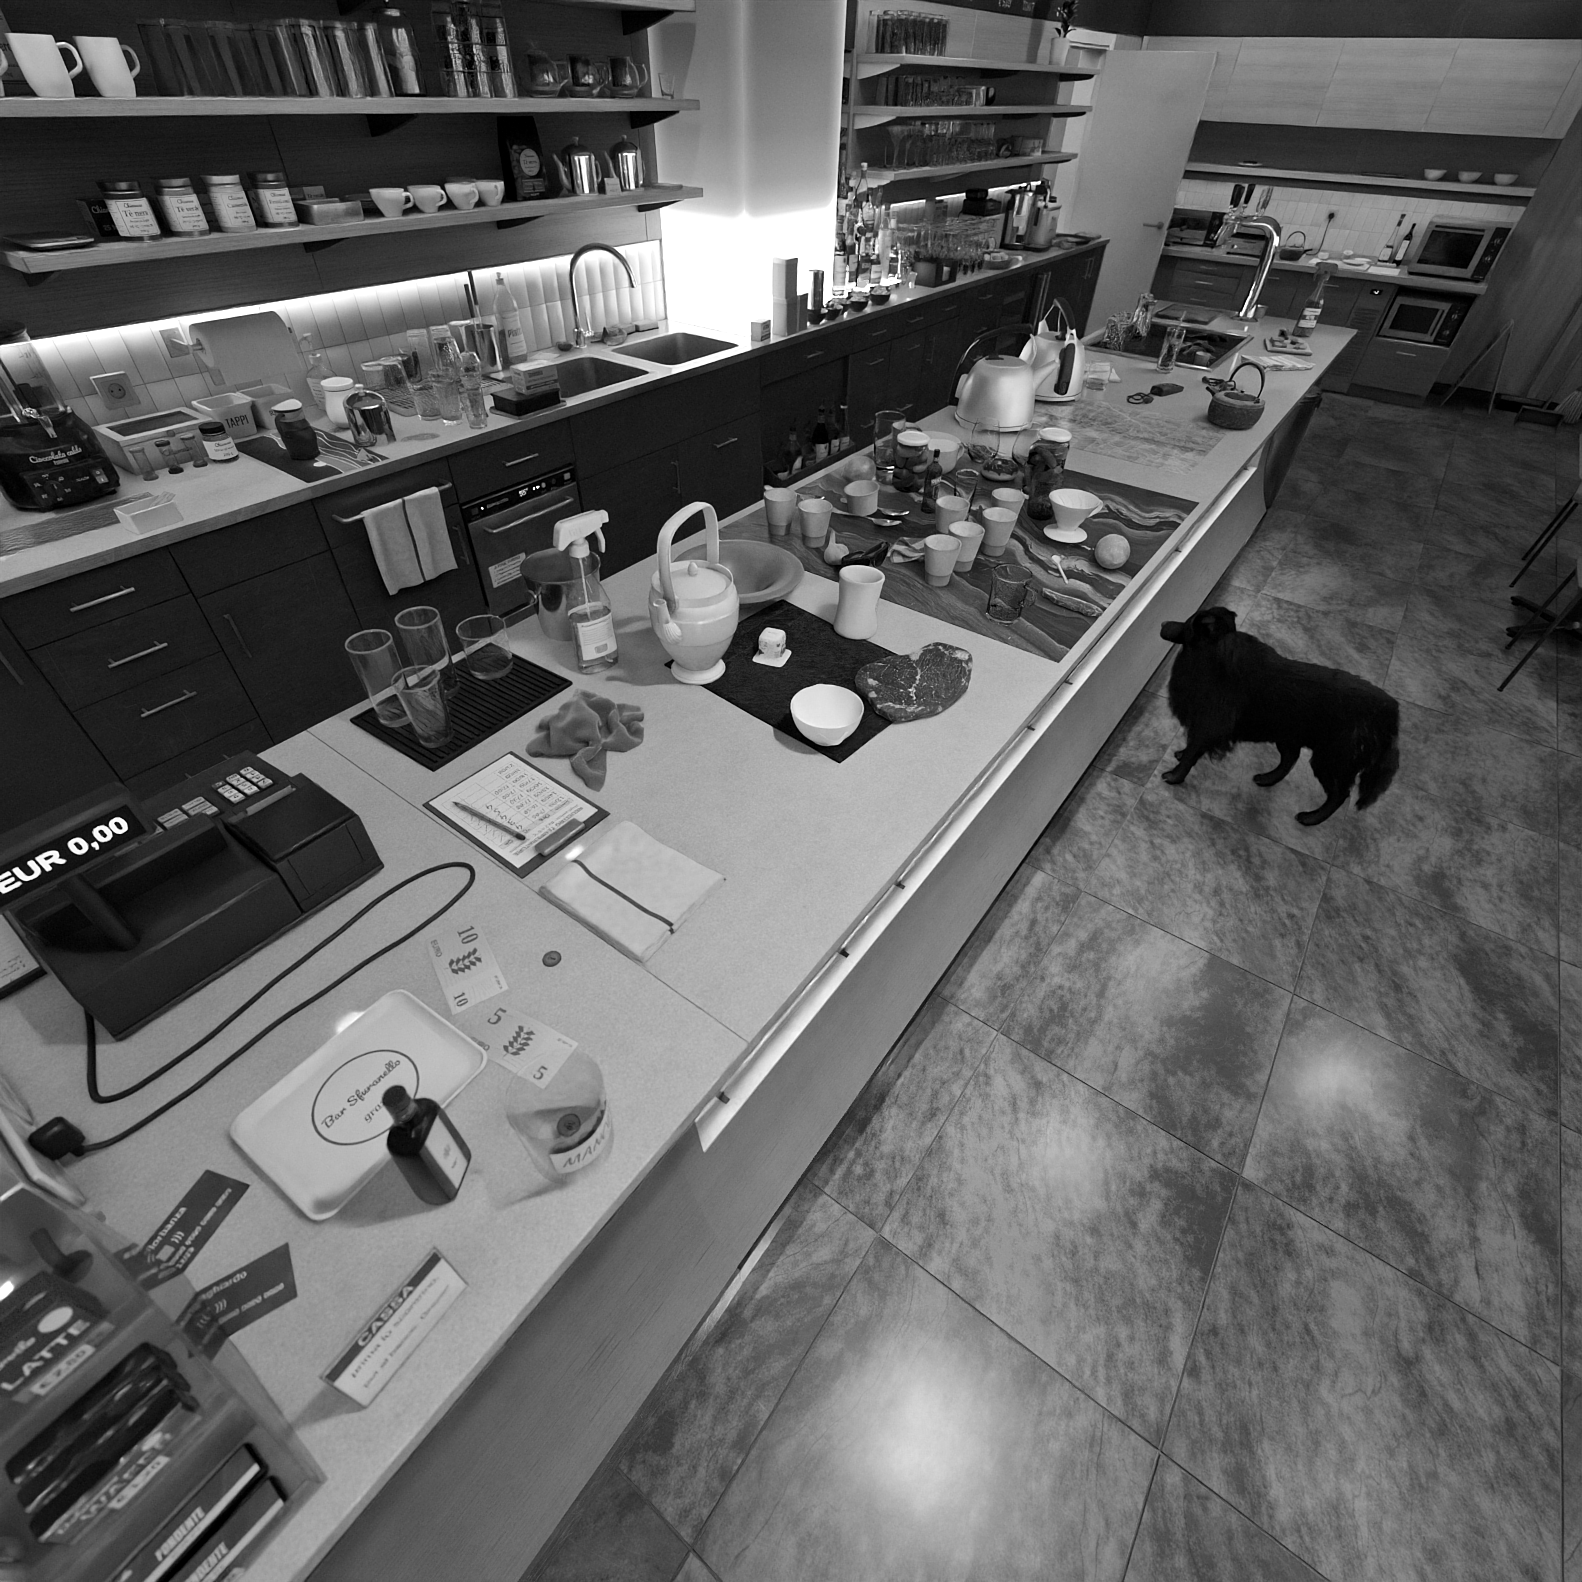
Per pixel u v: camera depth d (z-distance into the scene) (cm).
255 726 221.4
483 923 102.3
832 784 124.1
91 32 182.3
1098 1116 187.6
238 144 211.1
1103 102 596.4
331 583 222.0
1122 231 630.8
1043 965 219.4
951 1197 173.2
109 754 195.1
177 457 212.7
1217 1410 146.5
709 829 116.0
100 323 203.8
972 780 125.7
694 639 132.8
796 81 298.9
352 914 102.8
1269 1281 162.6
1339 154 610.7
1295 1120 188.2
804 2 286.7
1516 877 248.8
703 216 315.9
